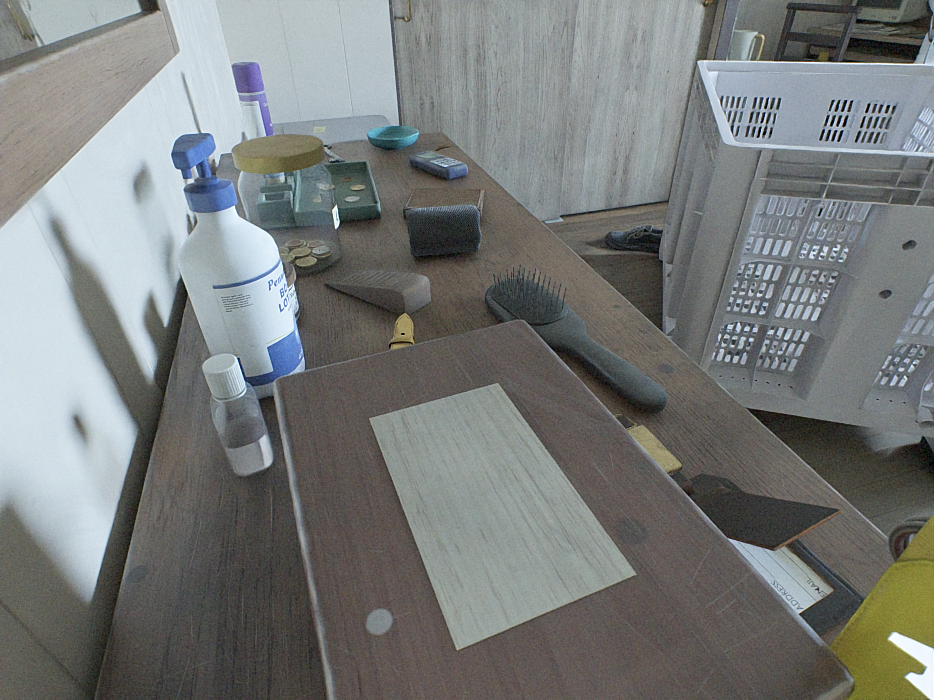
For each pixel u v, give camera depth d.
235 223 0.395
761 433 0.412
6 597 0.247
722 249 1.237
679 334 1.402
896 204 1.089
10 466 0.267
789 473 0.380
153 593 0.317
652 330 0.530
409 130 1.099
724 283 1.280
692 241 1.569
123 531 0.375
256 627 0.299
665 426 0.421
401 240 0.715
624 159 2.812
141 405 0.452
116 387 0.409
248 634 0.296
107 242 0.447
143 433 0.446
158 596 0.315
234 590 0.317
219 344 0.422
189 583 0.321
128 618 0.305
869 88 1.913
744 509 0.324
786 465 0.386
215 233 0.387
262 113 0.960
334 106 1.969
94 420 0.364
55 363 0.328
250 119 0.959
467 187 0.879
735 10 2.486
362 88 1.963
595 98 2.586
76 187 0.407
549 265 0.648
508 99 2.433
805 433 1.551
